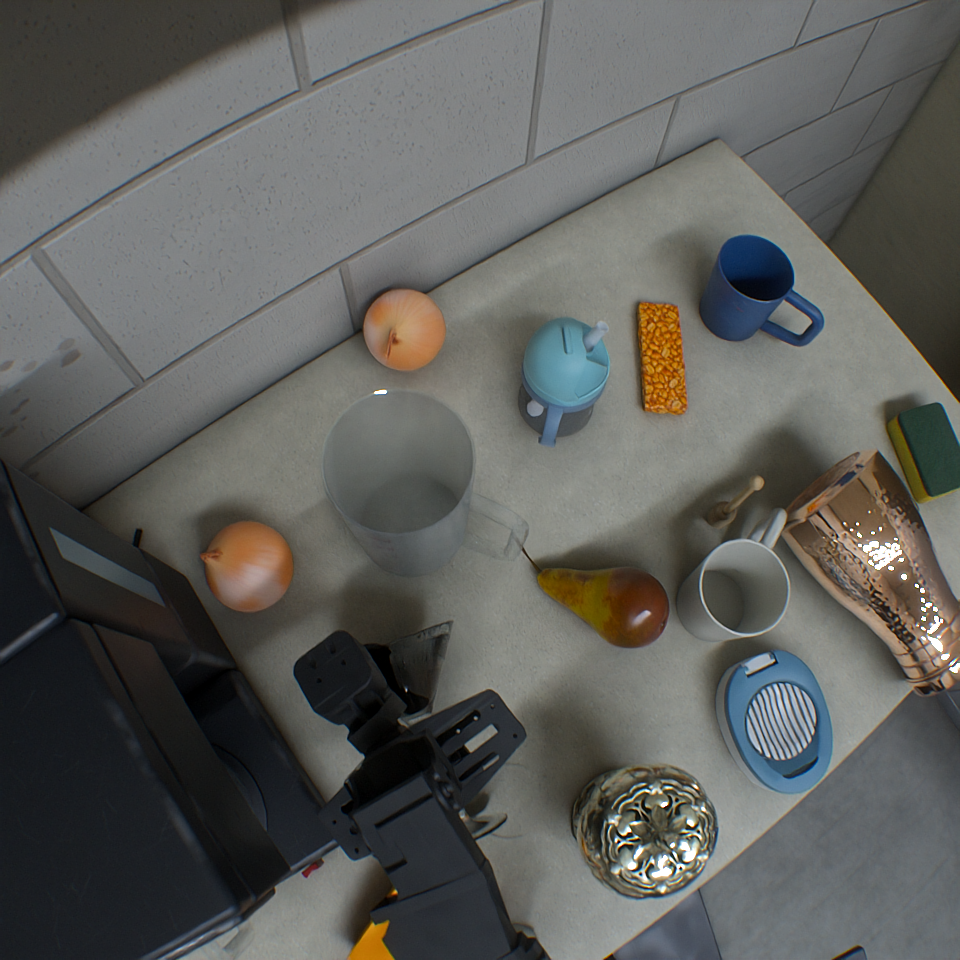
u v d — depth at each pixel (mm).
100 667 329
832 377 756
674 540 693
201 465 699
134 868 295
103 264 460
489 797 614
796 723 612
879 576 586
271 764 580
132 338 542
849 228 1594
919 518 594
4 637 313
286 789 574
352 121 500
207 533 679
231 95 414
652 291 779
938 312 1491
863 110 1075
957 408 753
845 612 675
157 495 688
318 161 515
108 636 367
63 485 632
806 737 605
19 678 319
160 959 285
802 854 1410
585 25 549
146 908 289
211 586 609
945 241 1362
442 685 644
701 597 585
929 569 586
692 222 812
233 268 555
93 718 316
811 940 1345
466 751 511
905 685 653
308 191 536
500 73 547
